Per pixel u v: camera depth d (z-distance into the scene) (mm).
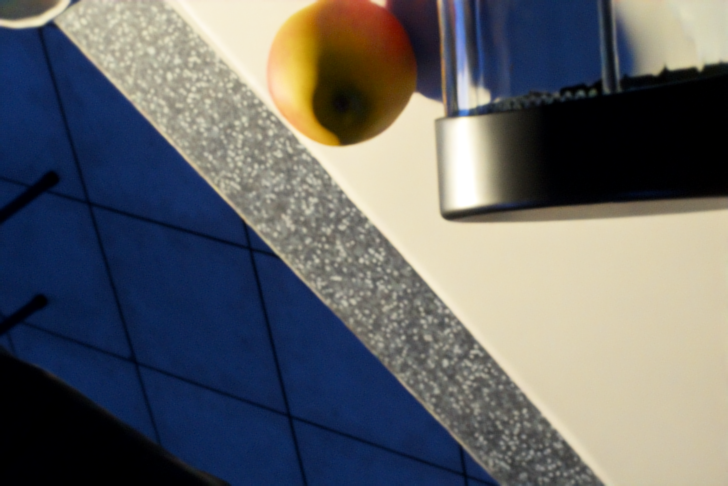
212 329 2497
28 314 2696
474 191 458
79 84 2351
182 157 2310
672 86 436
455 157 466
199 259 2418
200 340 2532
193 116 820
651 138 435
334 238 811
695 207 487
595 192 437
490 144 453
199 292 2464
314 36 663
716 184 438
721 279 675
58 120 2428
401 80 671
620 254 699
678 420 734
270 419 2543
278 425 2540
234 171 826
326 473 2538
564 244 715
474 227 741
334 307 841
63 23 839
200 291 2461
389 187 757
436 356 816
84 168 2457
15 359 102
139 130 2331
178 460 98
